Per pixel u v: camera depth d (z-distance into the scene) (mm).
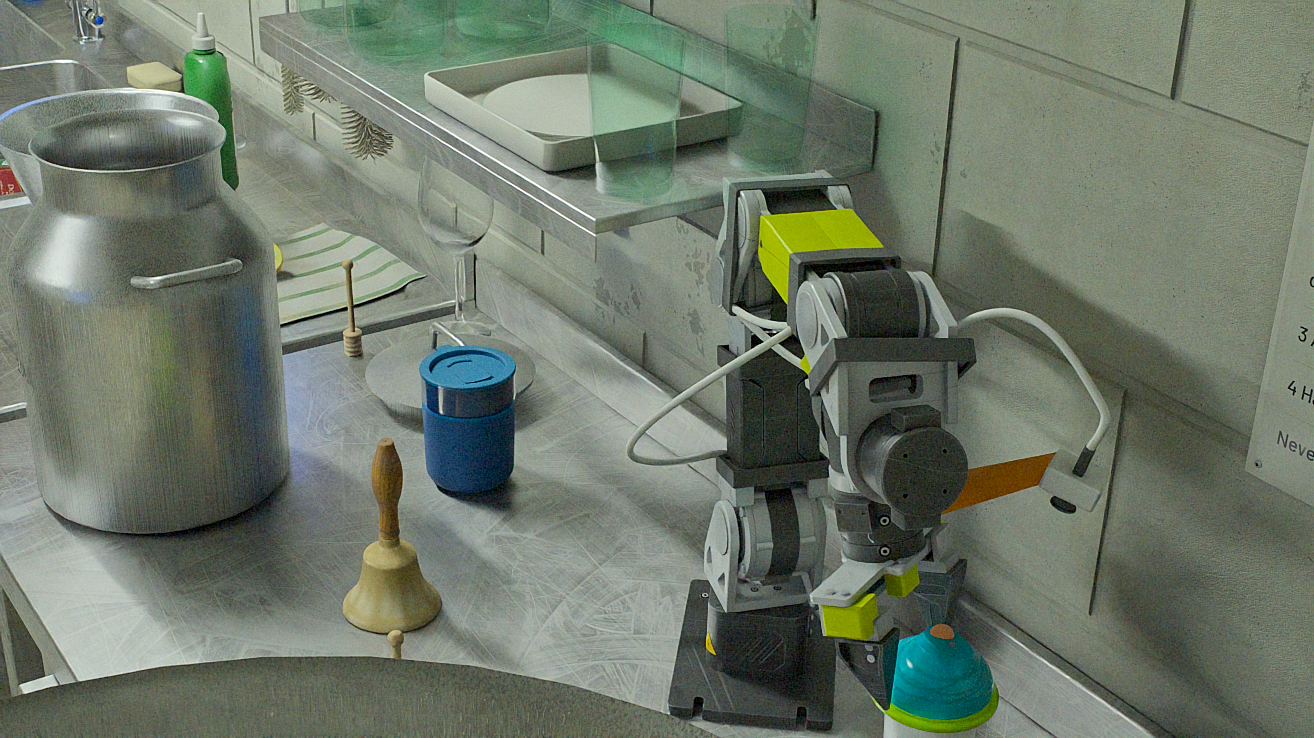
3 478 1668
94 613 1474
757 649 1391
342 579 1527
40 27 3032
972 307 1349
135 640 1441
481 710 444
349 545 1576
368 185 2217
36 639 1499
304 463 1706
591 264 1820
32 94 2860
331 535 1590
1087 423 1269
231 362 1546
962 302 1357
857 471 1099
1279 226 1089
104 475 1550
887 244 1410
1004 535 1374
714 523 1377
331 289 2084
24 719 430
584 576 1540
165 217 1495
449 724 447
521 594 1513
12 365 1895
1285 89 1062
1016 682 1376
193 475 1563
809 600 1385
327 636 1451
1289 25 1049
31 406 1570
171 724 444
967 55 1285
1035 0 1216
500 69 1528
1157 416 1211
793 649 1387
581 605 1500
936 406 1103
